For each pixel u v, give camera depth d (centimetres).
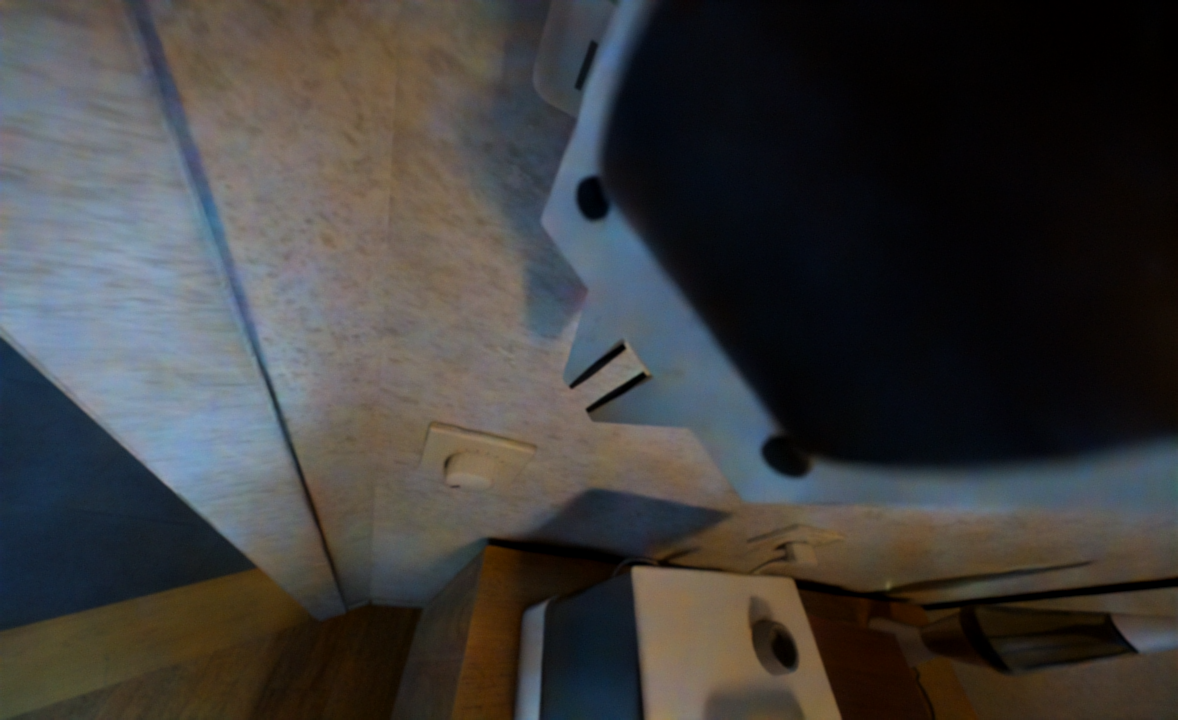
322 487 33.5
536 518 43.9
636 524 44.6
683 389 5.8
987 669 70.9
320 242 14.8
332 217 14.1
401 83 11.4
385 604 101.7
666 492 36.5
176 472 21.8
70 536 87.3
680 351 5.4
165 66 9.6
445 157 13.0
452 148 12.8
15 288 11.3
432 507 41.9
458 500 39.9
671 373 5.8
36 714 71.9
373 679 94.3
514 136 12.5
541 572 49.3
